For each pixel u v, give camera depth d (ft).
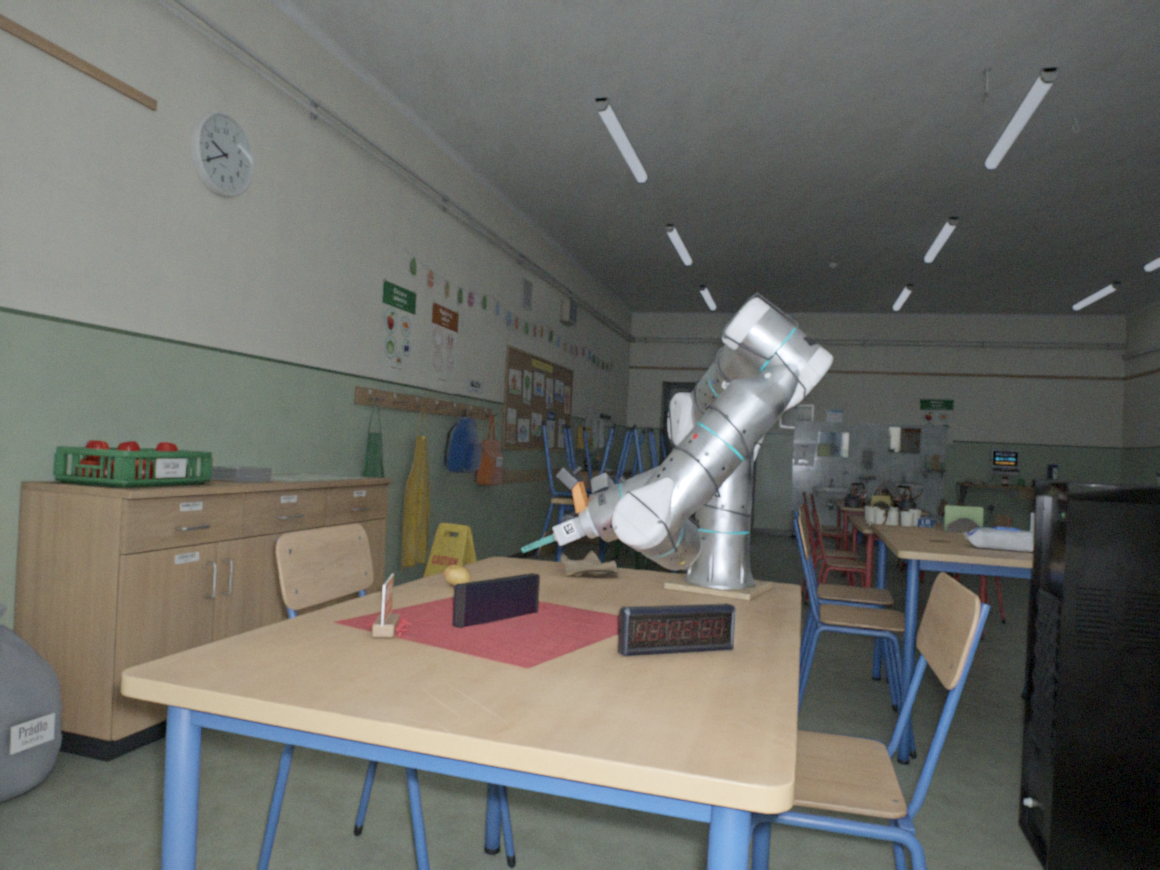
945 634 4.667
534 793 7.642
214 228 10.658
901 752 8.828
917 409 33.635
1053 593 6.926
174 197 9.940
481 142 17.062
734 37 12.196
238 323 11.219
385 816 7.001
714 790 2.332
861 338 34.350
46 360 8.322
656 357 36.858
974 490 32.921
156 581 8.100
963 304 31.309
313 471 13.158
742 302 33.411
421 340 16.709
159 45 9.559
